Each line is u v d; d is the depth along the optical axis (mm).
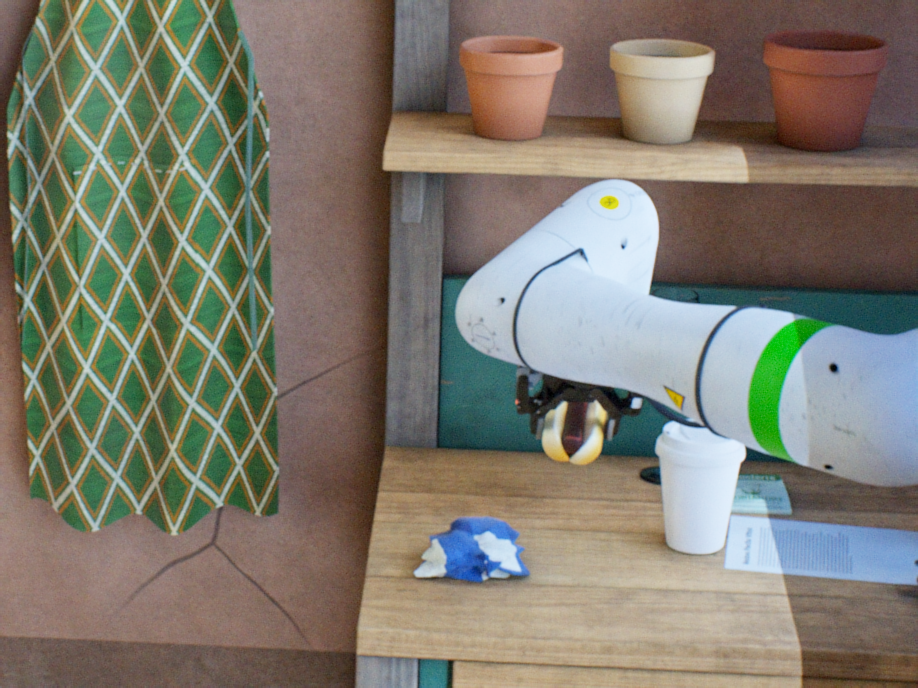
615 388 2901
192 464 2934
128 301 2917
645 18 2837
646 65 2634
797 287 2868
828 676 2406
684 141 2681
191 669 3102
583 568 2582
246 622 3078
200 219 2861
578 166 2615
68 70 2822
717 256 2905
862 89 2626
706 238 2900
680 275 2915
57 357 2937
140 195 2881
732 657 2408
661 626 2445
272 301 2888
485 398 2917
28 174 2882
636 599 2507
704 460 2573
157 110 2839
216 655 3094
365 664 2454
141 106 2855
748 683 2429
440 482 2814
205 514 2967
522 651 2425
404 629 2432
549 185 2899
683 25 2836
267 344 2905
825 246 2891
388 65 2878
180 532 2955
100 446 2951
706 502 2594
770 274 2905
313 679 3091
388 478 2824
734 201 2886
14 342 3006
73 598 3090
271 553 3051
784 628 2444
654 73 2634
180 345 2893
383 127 2898
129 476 2983
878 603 2505
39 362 2962
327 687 3093
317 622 3070
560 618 2461
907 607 2497
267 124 2831
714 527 2609
